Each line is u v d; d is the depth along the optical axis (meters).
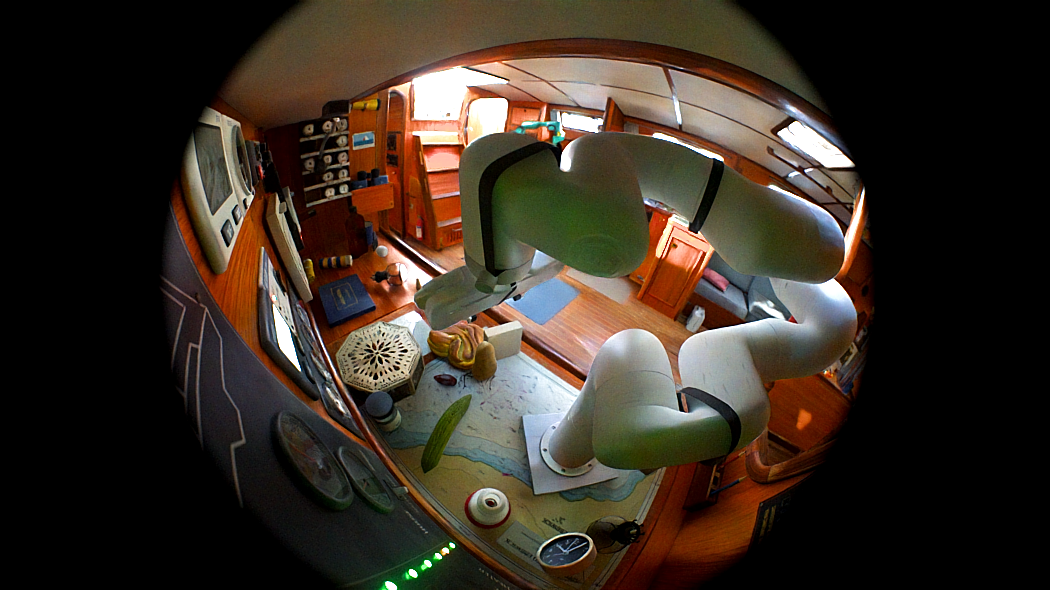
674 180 0.197
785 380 0.887
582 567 0.178
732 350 0.192
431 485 0.328
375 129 0.843
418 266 0.904
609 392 0.225
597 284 2.622
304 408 0.115
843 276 0.164
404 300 0.734
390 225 3.014
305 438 0.086
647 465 0.172
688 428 0.152
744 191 0.132
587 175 0.155
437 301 0.256
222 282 0.074
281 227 0.275
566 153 0.198
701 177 0.170
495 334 0.553
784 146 0.855
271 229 0.258
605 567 0.209
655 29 0.065
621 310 2.290
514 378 0.567
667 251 2.084
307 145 0.637
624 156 0.177
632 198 0.146
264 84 0.101
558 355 0.614
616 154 0.172
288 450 0.056
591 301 2.347
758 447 0.226
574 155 0.183
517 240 0.193
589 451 0.317
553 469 0.372
